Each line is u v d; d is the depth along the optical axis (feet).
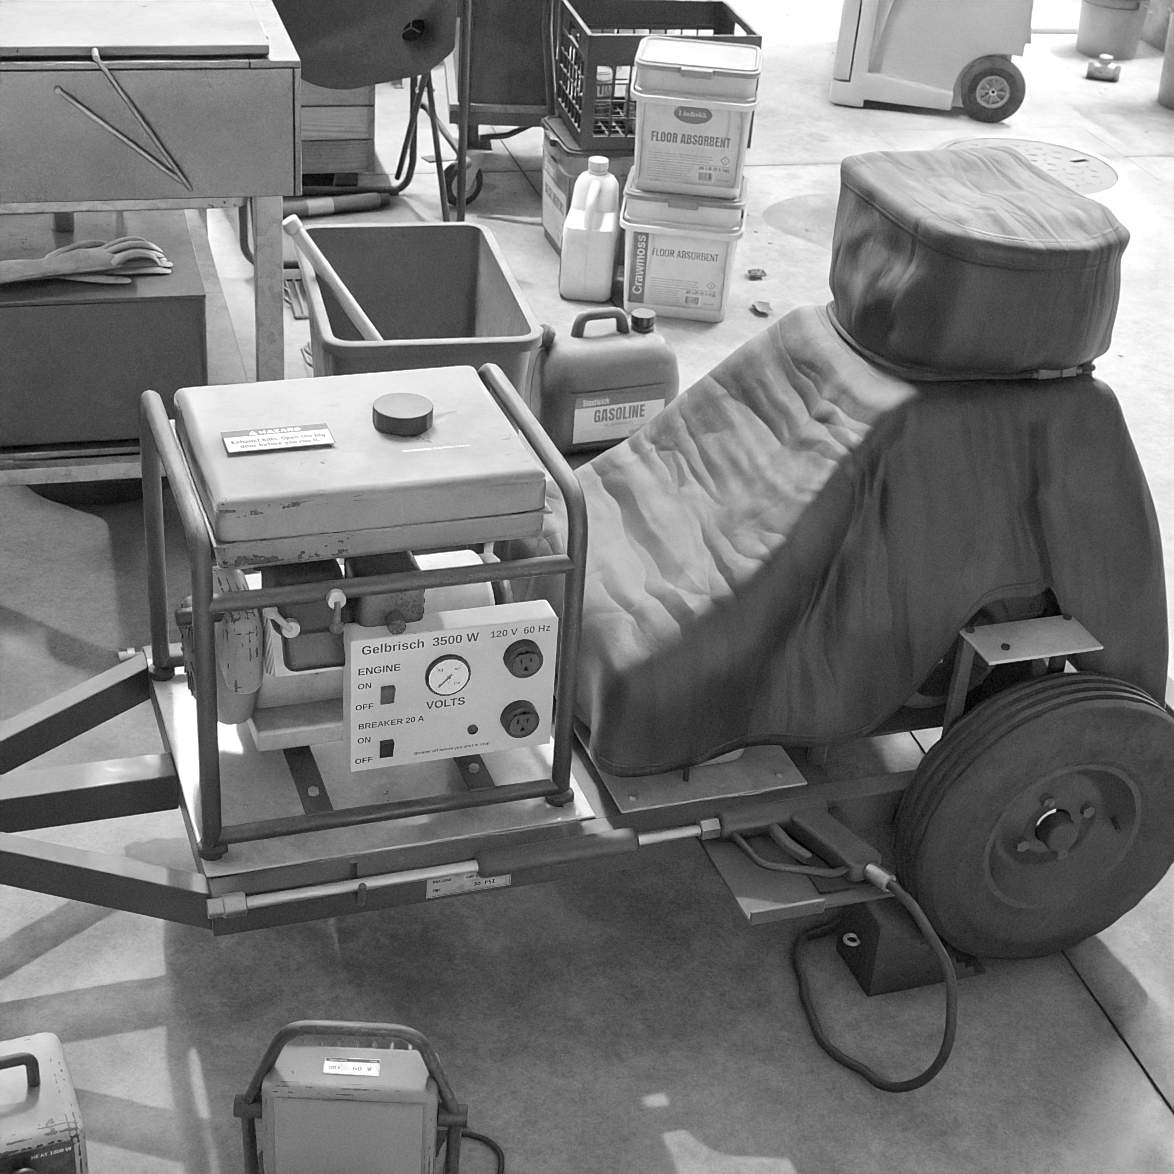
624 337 13.129
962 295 8.043
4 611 11.113
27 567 11.538
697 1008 8.699
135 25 10.282
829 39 22.737
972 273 8.007
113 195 10.271
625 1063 8.379
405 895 8.121
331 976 8.722
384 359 11.310
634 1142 7.999
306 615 7.741
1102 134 20.256
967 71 20.124
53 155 10.088
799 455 8.480
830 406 8.506
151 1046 8.284
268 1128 7.106
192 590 7.386
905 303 8.227
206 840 7.964
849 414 8.354
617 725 8.273
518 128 16.936
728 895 9.381
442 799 8.268
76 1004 8.469
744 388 9.026
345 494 7.581
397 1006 8.586
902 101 20.340
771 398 8.916
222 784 8.433
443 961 8.854
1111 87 21.782
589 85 15.334
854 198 8.631
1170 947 9.265
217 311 13.001
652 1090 8.254
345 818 8.135
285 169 10.436
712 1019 8.645
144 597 11.337
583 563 7.874
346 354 11.183
